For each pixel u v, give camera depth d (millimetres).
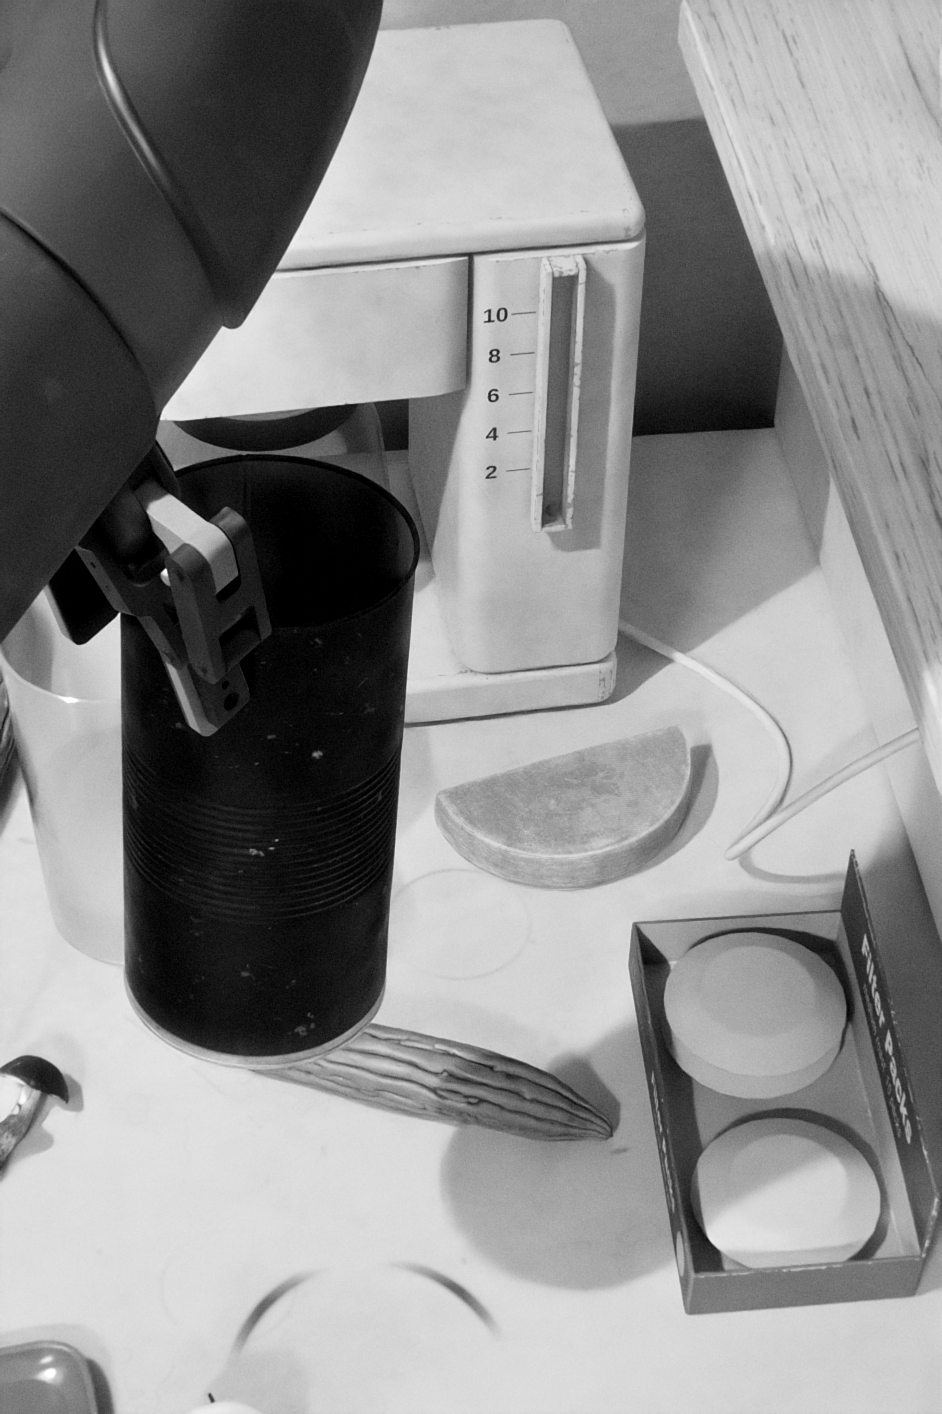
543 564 1365
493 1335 1163
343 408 1349
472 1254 1194
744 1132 1226
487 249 1226
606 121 1287
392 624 878
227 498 933
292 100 557
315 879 921
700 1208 1197
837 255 818
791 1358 1156
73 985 1302
